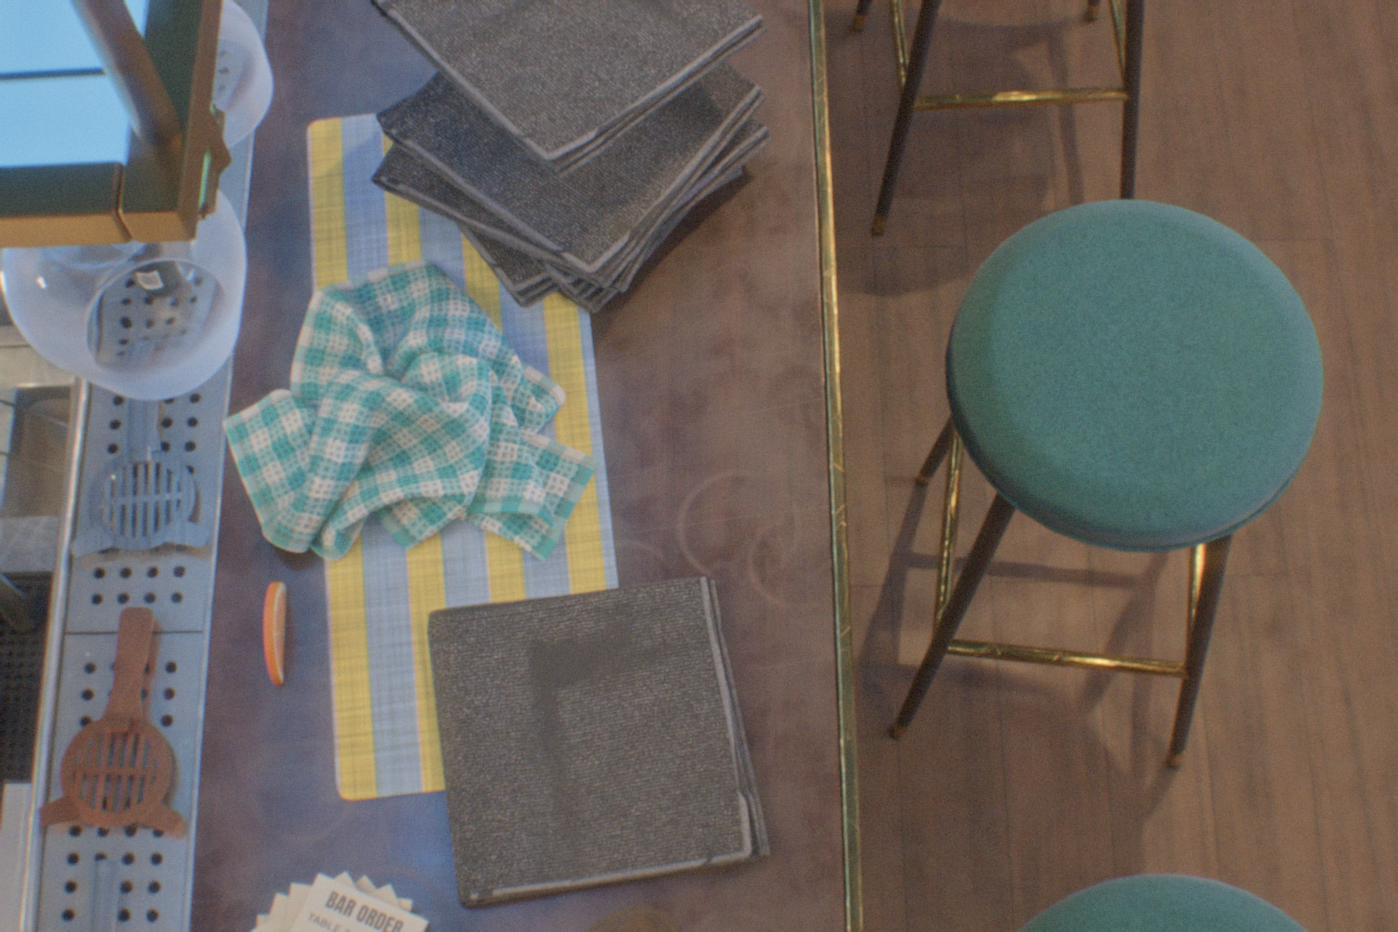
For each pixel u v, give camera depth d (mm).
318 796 1397
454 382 1472
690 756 1389
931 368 2730
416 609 1447
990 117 2884
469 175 1492
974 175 2847
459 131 1501
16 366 1760
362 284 1545
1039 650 2279
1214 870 2451
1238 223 2806
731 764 1386
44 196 616
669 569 1456
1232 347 1891
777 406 1505
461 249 1562
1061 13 2953
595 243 1476
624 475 1486
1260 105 2882
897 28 2616
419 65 1634
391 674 1428
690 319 1535
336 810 1392
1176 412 1866
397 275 1549
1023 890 2449
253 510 1483
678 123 1518
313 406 1510
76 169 620
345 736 1411
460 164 1494
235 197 1591
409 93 1623
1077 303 1913
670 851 1363
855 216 2826
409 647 1436
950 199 2832
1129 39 2475
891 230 2815
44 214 614
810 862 1370
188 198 621
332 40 1646
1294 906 2429
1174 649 2564
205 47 643
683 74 1440
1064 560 2616
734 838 1363
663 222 1528
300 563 1466
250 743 1413
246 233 1576
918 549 2628
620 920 1357
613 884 1367
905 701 2436
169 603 1457
